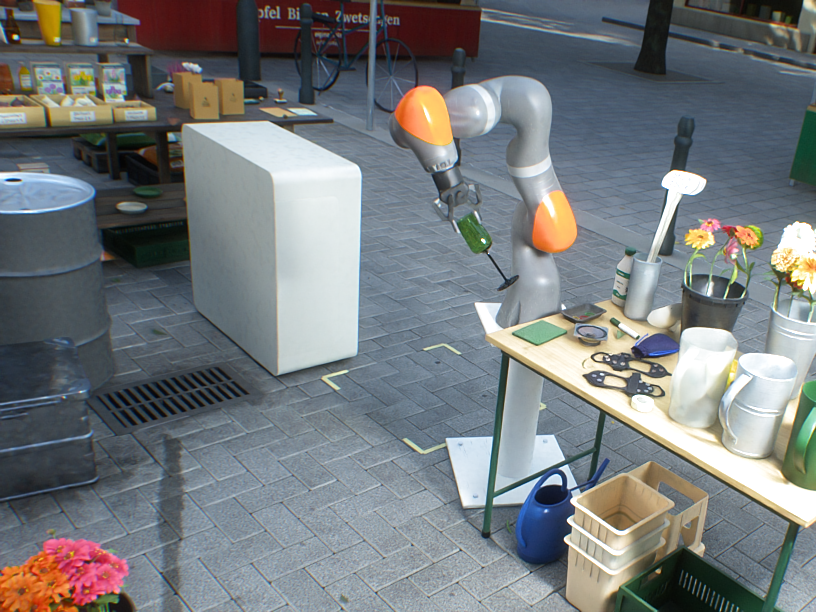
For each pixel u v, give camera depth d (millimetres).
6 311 2946
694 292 2404
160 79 5182
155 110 3986
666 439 2081
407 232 5394
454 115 2248
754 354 2067
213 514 2712
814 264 2138
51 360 2738
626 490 2599
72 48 4040
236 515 2724
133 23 5996
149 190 4561
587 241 5754
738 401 2011
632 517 2605
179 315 3915
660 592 2561
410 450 3200
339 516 2800
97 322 3192
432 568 2635
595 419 3608
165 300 4033
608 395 2239
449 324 4255
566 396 3753
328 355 3629
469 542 2770
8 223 2816
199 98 4107
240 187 3332
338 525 2752
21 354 2745
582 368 2360
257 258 3373
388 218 5586
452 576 2616
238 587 2446
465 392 3655
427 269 4873
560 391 3787
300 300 3412
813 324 2227
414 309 4354
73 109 3696
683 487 2823
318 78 8984
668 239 5672
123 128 3830
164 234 4743
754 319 4910
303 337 3496
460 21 12057
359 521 2785
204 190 3583
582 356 2428
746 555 2926
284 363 3487
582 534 2438
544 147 2518
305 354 3543
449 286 4697
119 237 4355
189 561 2517
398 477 3034
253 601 2406
